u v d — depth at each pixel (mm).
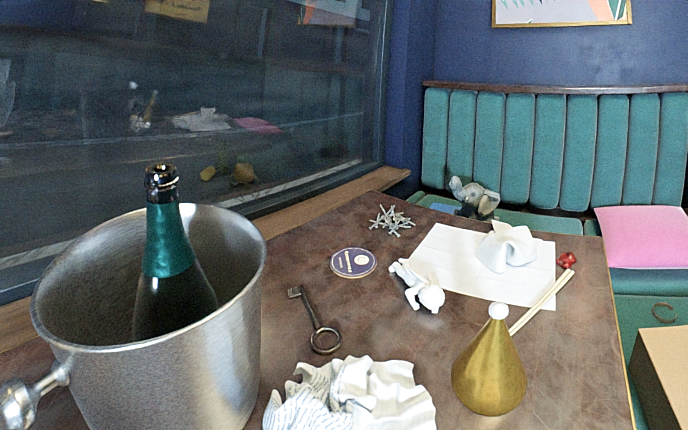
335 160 946
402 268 365
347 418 104
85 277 87
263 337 183
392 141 1200
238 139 607
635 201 843
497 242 424
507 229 472
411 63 1306
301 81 855
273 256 347
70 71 265
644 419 155
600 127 1002
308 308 248
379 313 270
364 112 1146
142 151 367
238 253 209
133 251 139
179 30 498
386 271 374
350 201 628
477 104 1248
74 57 275
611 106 996
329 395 128
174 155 434
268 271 305
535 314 270
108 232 124
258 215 577
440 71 1504
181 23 504
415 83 1329
